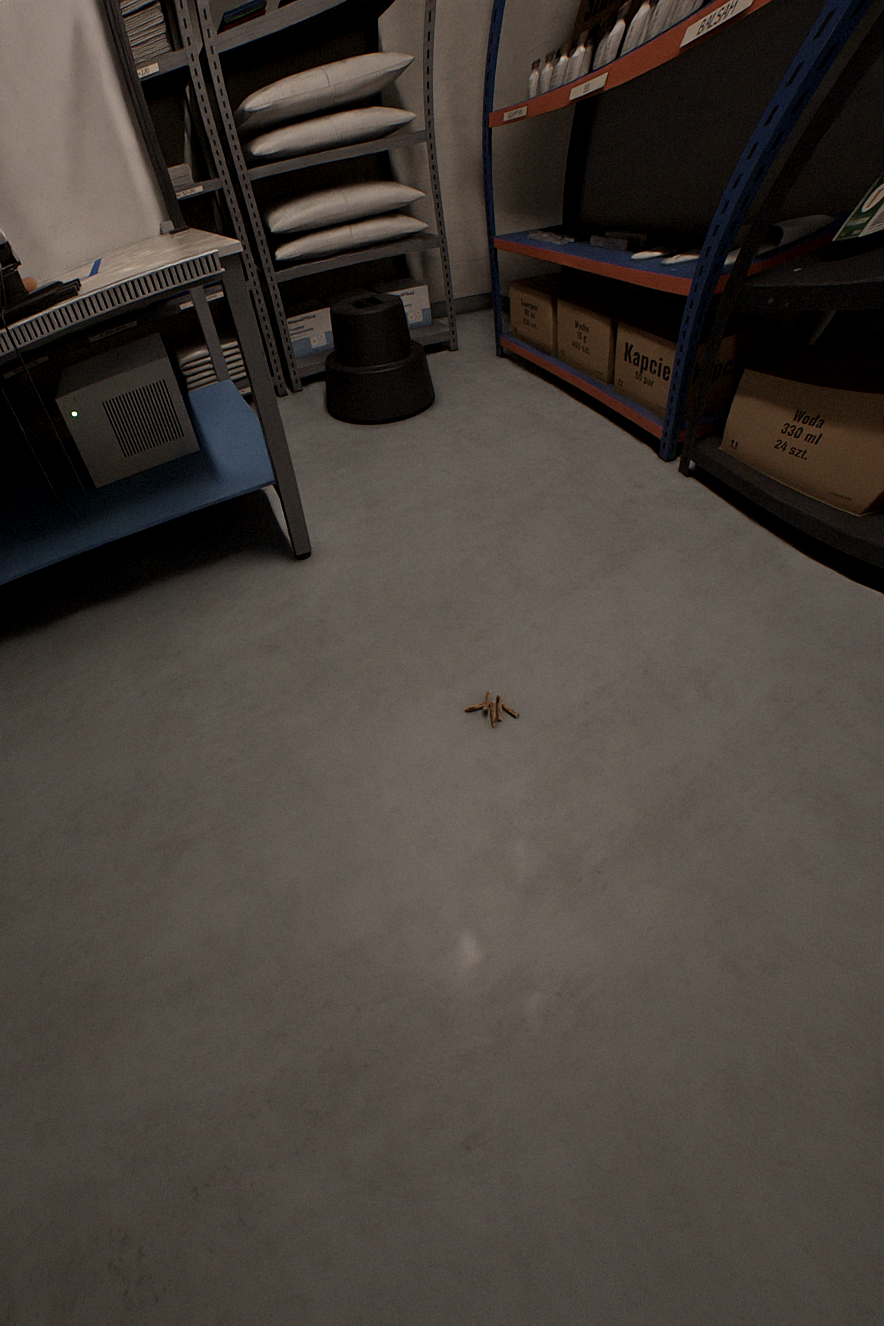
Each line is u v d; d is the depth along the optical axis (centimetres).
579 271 187.2
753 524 116.9
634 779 88.2
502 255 232.4
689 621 105.2
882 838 68.5
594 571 122.8
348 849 97.2
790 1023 58.7
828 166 111.4
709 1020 61.1
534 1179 56.3
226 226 222.3
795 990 60.5
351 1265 55.6
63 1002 90.7
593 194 163.3
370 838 97.4
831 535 98.4
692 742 88.3
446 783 100.1
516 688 108.8
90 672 147.6
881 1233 49.9
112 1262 61.2
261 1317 54.7
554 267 200.6
